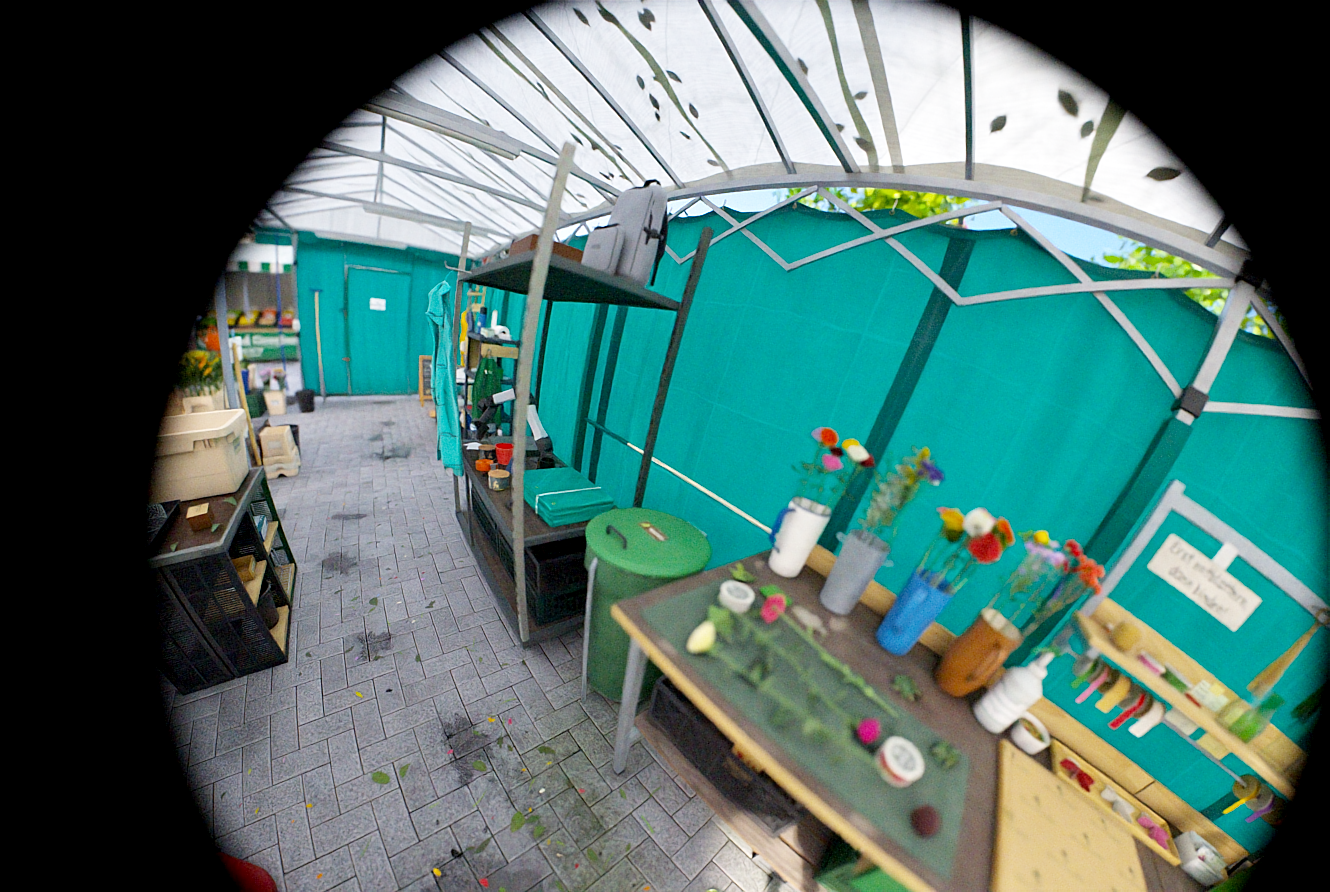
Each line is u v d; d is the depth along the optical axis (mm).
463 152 1282
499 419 2700
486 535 1781
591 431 2262
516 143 926
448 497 2279
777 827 870
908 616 791
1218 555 439
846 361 1161
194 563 491
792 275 1154
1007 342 799
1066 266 601
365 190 1796
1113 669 617
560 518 1260
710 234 897
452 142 1181
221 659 633
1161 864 428
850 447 871
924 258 879
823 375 1237
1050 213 572
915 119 584
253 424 1486
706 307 1465
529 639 1333
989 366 853
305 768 658
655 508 2036
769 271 1209
